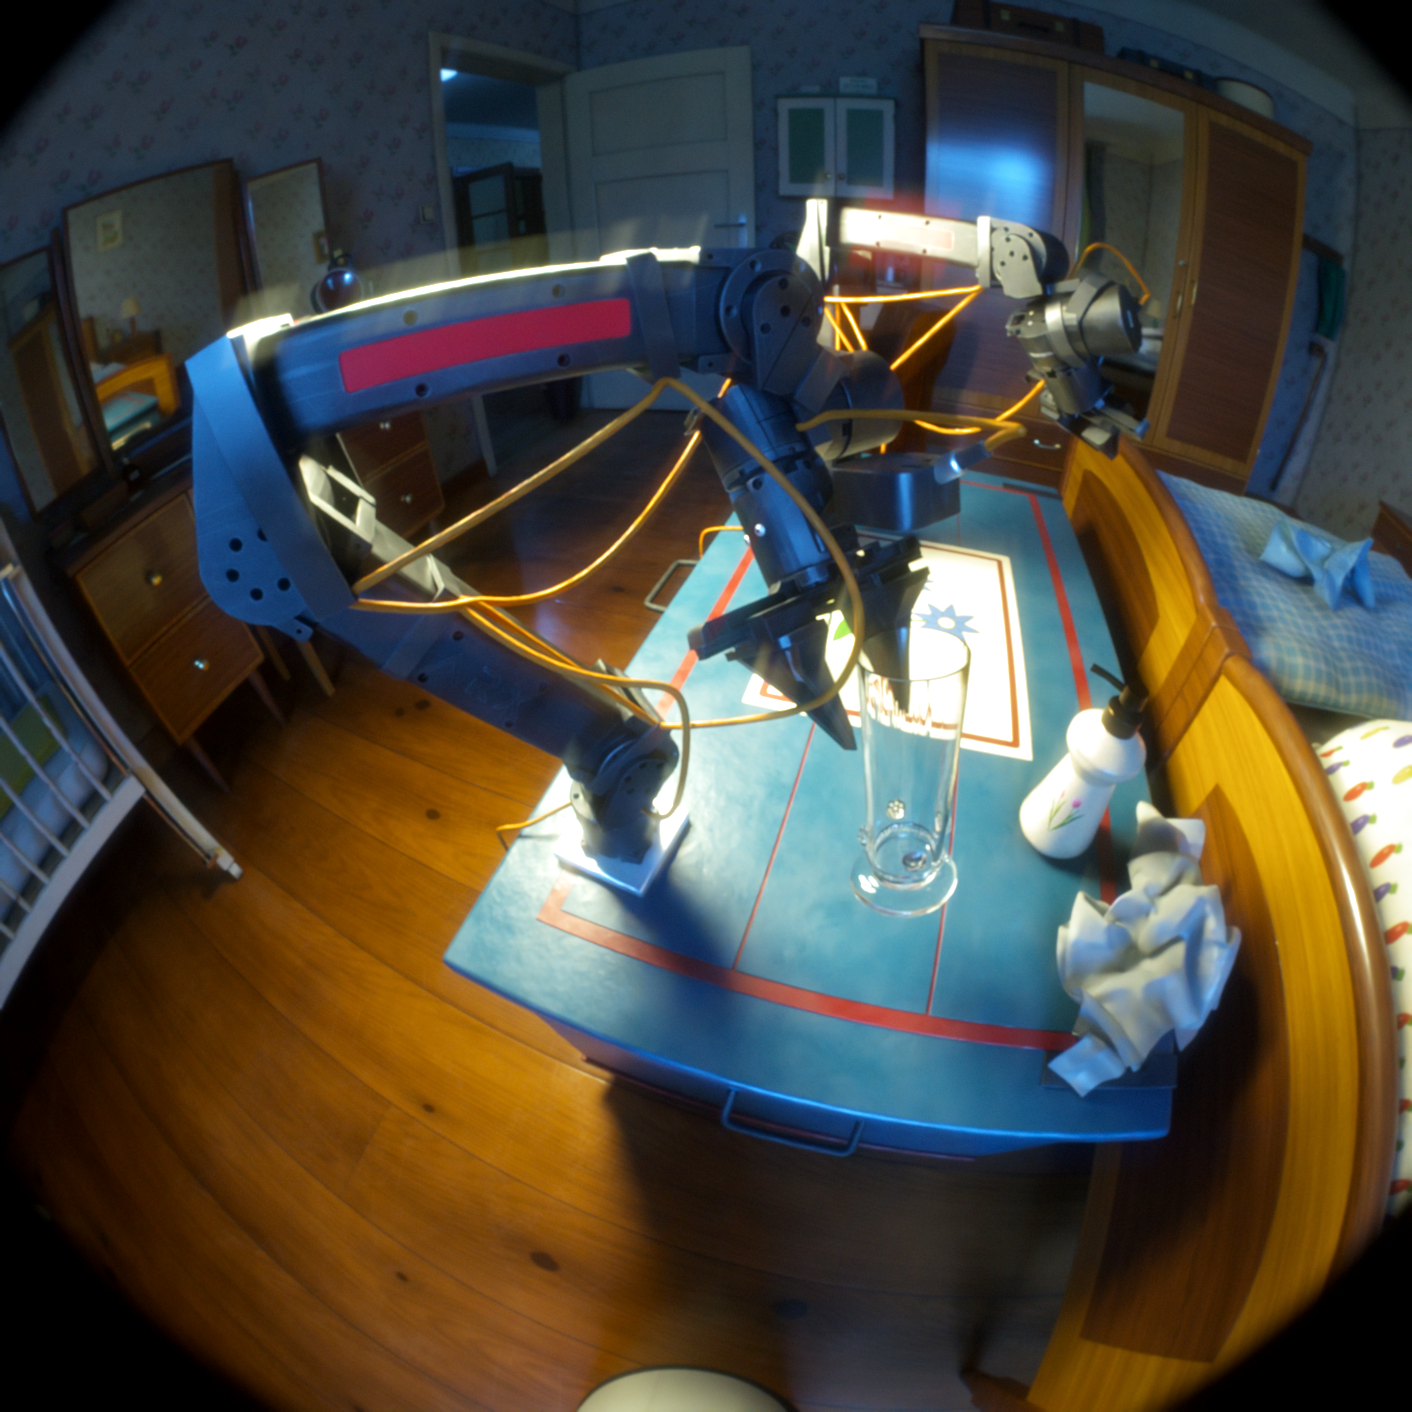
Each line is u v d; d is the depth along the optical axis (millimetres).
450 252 1844
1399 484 1217
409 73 1225
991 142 1462
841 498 247
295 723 1320
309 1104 608
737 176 2206
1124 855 417
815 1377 319
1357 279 1185
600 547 1945
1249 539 873
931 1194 547
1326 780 304
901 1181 572
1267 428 2010
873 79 1691
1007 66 1215
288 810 1099
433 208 1671
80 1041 498
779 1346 371
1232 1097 255
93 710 594
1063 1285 363
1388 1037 124
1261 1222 125
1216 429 1769
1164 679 671
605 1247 506
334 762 1220
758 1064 323
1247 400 1622
